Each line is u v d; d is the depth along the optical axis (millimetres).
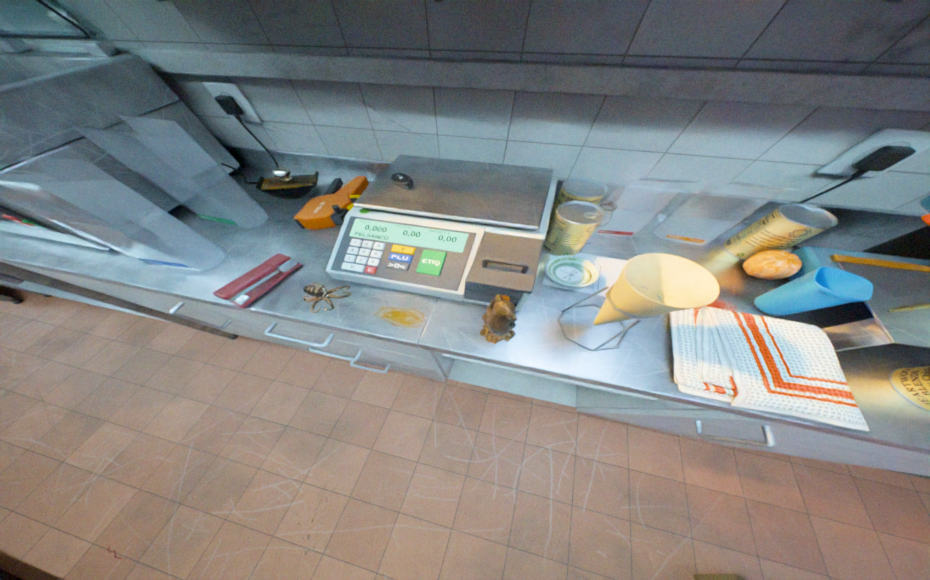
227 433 1113
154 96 540
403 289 466
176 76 562
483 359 419
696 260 515
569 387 1087
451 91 471
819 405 332
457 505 955
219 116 634
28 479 1031
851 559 852
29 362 1325
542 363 398
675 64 375
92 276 525
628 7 335
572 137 499
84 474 1036
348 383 1227
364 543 900
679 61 371
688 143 465
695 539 888
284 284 501
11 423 1155
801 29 321
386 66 441
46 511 970
